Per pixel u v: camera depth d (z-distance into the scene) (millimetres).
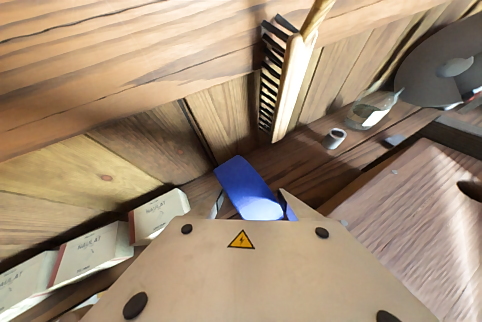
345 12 194
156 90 157
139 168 257
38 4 89
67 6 94
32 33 96
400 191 148
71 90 125
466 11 382
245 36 158
